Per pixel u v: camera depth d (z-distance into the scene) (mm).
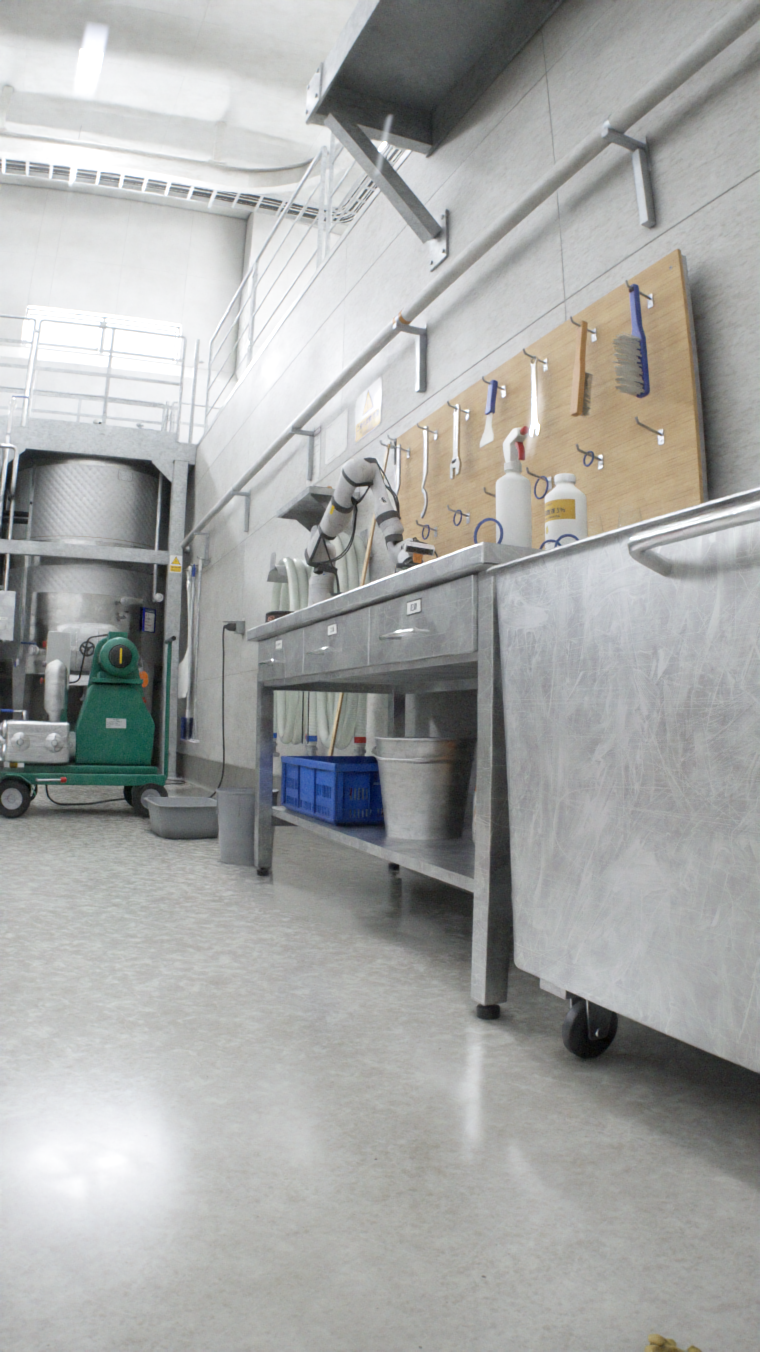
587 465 2023
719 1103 1045
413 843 2092
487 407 2463
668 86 1709
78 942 1872
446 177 3058
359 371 3852
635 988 1014
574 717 1150
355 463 2666
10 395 9615
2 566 7060
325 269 4427
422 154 3278
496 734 1480
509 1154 941
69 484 7407
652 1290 643
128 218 10566
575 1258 707
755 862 840
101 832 3773
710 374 1777
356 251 3978
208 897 2474
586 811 1122
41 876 2637
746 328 1665
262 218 10938
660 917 977
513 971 1760
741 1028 840
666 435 1816
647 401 1876
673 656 966
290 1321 613
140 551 7440
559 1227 768
